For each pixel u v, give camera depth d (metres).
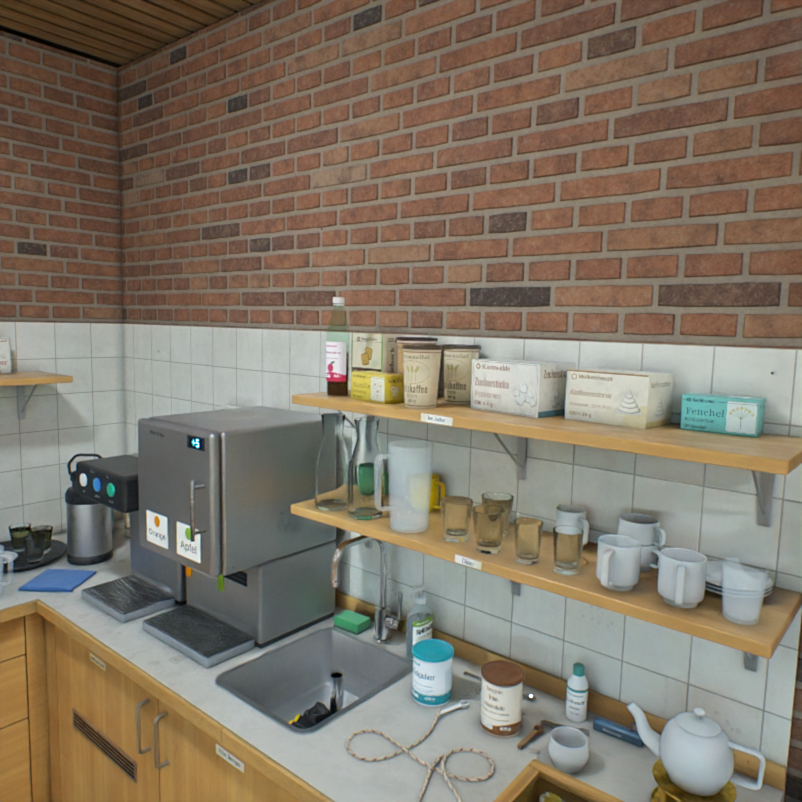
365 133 1.964
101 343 2.900
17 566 2.436
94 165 2.813
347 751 1.438
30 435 2.710
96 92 2.793
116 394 2.974
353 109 1.988
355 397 1.734
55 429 2.784
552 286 1.616
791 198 1.277
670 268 1.431
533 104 1.614
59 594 2.210
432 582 1.915
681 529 1.450
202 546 1.740
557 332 1.617
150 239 2.774
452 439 1.832
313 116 2.100
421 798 1.295
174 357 2.711
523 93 1.626
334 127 2.050
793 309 1.291
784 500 1.316
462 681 1.731
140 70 2.732
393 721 1.551
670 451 1.165
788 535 1.316
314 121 2.099
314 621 2.032
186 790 1.698
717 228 1.367
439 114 1.790
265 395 2.347
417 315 1.887
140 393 2.908
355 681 1.948
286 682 1.899
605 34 1.485
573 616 1.633
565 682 1.647
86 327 2.844
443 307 1.832
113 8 2.301
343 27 1.990
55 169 2.696
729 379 1.365
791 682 1.332
